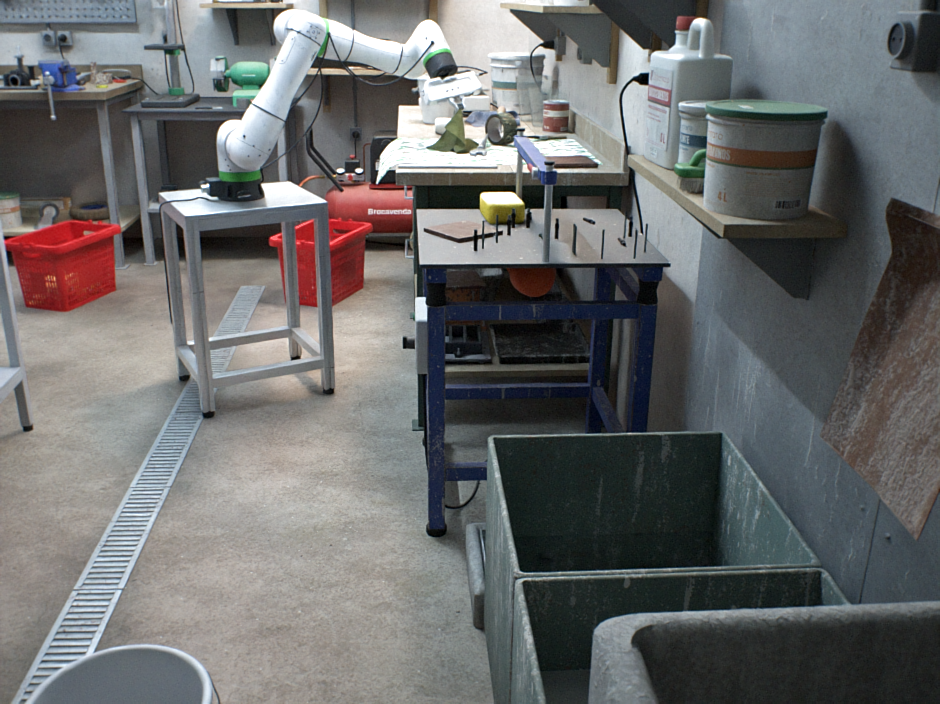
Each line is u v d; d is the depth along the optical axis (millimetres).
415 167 2816
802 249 1573
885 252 1329
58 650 2008
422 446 2963
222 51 5102
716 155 1477
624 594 1456
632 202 2853
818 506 1560
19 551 2370
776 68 1712
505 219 2571
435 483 2416
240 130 2878
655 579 1451
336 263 4237
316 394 3336
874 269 1362
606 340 2870
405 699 1894
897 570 1304
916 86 1238
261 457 2878
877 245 1352
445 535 2476
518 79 4149
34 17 4927
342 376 3496
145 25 5026
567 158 2937
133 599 2192
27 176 5262
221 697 1889
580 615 1465
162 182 5329
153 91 5090
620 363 3044
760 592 1474
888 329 1132
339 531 2487
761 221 1446
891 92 1303
